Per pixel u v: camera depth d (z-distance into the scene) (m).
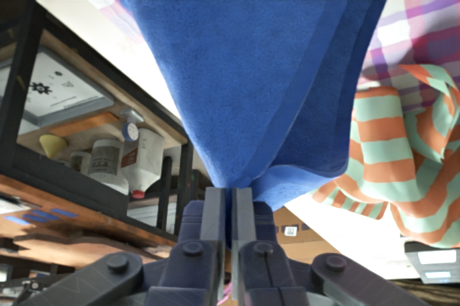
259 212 0.138
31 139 1.648
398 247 0.822
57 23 1.273
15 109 0.982
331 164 0.172
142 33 0.165
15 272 1.638
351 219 0.658
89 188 1.216
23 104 1.003
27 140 1.657
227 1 0.155
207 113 0.153
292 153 0.181
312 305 0.105
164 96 0.350
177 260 0.105
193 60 0.154
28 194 0.954
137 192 1.499
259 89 0.151
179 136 1.602
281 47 0.154
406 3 0.249
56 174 1.118
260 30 0.155
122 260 0.101
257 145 0.147
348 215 0.640
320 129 0.187
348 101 0.194
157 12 0.157
